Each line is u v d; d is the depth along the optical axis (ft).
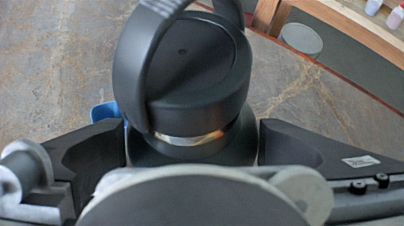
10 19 2.589
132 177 0.193
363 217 0.256
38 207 0.244
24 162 0.244
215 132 0.423
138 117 0.359
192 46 0.399
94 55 2.475
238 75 0.370
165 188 0.166
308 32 4.757
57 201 0.256
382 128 2.517
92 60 2.444
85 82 2.320
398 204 0.256
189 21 0.425
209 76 0.372
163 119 0.373
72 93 2.250
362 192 0.268
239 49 0.392
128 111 0.369
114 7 2.826
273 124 0.496
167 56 0.391
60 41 2.511
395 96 6.244
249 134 0.514
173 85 0.366
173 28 0.418
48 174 0.268
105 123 0.494
